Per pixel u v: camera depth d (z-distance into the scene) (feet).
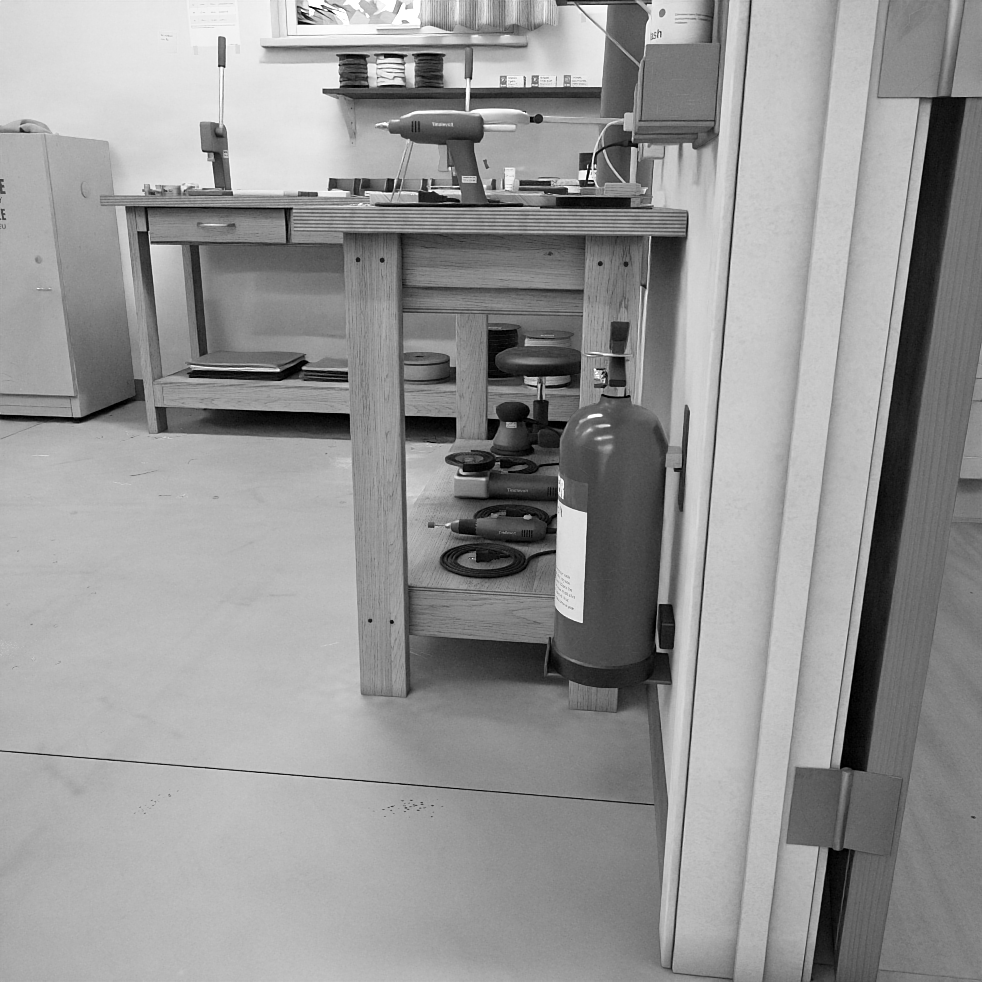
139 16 12.308
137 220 11.163
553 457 8.402
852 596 3.112
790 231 2.798
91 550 7.997
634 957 3.735
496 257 4.944
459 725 5.377
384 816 4.575
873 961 3.499
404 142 12.364
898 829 3.320
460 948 3.773
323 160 12.562
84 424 12.440
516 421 8.389
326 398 11.529
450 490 7.419
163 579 7.402
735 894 3.513
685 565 3.866
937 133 3.102
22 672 5.935
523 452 8.427
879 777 3.280
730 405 2.974
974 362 2.820
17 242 11.705
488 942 3.805
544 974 3.650
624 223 4.507
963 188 2.700
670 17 3.200
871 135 2.694
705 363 3.052
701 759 3.362
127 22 12.349
